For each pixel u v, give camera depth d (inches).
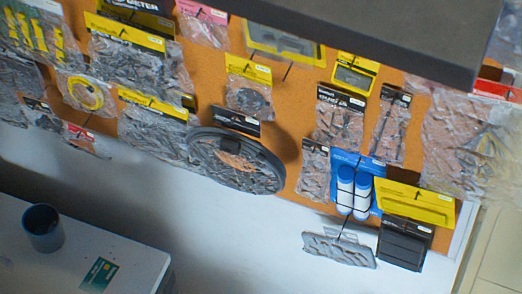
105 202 107.60
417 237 86.03
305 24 53.14
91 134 89.44
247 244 103.88
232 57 73.19
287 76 76.74
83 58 84.66
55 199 111.48
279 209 95.44
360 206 85.68
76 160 101.95
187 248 109.82
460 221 84.53
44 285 11.51
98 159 100.09
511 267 91.02
